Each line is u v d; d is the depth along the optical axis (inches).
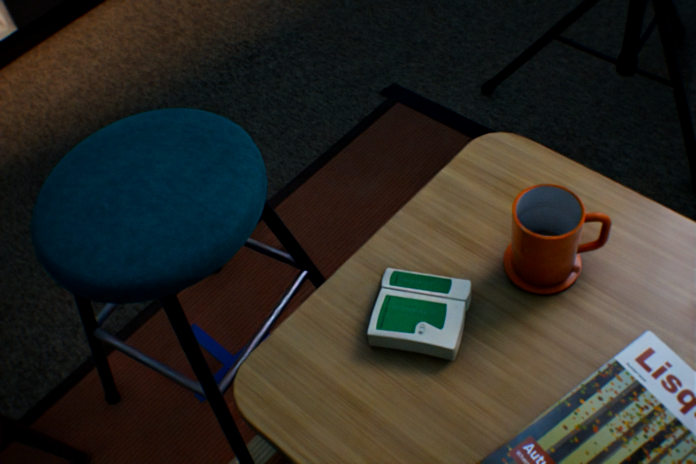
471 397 31.23
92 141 40.52
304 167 64.81
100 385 53.16
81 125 72.88
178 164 38.04
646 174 59.34
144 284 34.19
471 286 34.79
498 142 40.49
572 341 32.24
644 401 29.78
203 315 55.99
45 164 69.88
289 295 45.22
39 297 59.44
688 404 29.41
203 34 79.98
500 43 72.35
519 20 74.39
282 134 67.88
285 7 81.17
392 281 34.32
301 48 75.88
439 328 32.41
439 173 39.59
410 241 36.95
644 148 61.17
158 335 55.34
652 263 34.22
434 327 32.47
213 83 74.13
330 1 80.76
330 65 73.44
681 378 30.17
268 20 79.97
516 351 32.32
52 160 70.10
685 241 34.75
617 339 31.98
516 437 29.62
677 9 72.66
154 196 36.78
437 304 33.20
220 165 37.63
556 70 68.79
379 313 33.31
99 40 82.30
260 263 58.45
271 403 32.28
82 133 72.05
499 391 31.22
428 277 34.20
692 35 69.78
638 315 32.58
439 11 77.01
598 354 31.66
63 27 85.05
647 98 64.94
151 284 34.21
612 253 34.89
